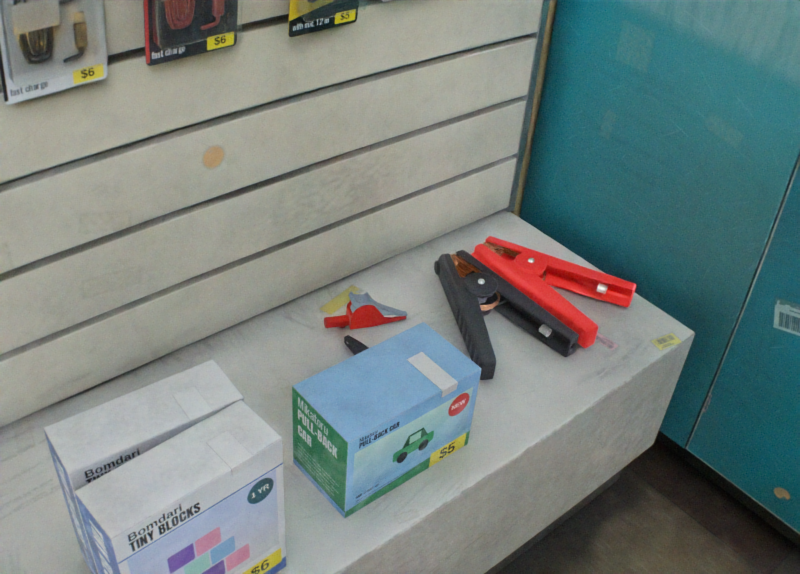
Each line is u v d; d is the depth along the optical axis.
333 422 0.695
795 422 0.964
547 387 0.893
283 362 0.892
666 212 1.012
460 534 0.822
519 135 1.089
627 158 1.029
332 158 0.904
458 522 0.803
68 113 0.662
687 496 1.165
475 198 1.096
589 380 0.906
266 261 0.903
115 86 0.678
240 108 0.777
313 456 0.742
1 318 0.715
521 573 1.048
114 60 0.673
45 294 0.735
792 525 1.015
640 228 1.052
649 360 0.939
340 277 0.998
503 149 1.082
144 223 0.782
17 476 0.739
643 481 1.182
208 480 0.561
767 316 0.948
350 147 0.899
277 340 0.918
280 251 0.909
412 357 0.765
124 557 0.534
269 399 0.847
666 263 1.039
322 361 0.898
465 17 0.911
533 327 0.959
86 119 0.676
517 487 0.856
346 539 0.722
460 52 0.953
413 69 0.903
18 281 0.709
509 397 0.877
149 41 0.653
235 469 0.575
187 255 0.825
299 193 0.884
